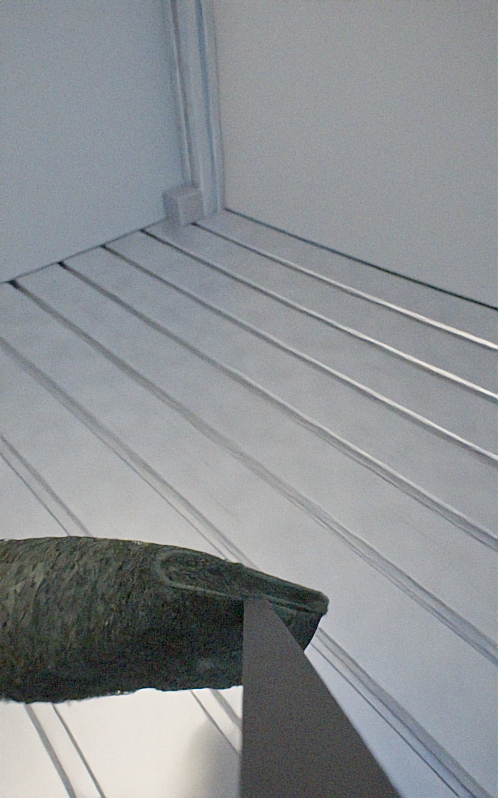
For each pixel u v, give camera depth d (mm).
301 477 359
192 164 670
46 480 369
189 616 124
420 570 306
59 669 109
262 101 582
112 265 606
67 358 476
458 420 394
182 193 663
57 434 403
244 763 62
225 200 707
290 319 507
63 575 111
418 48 445
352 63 489
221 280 570
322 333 486
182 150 661
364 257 580
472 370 435
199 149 638
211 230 670
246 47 566
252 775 60
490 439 378
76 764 259
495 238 470
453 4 415
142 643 117
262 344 478
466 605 291
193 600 126
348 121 517
